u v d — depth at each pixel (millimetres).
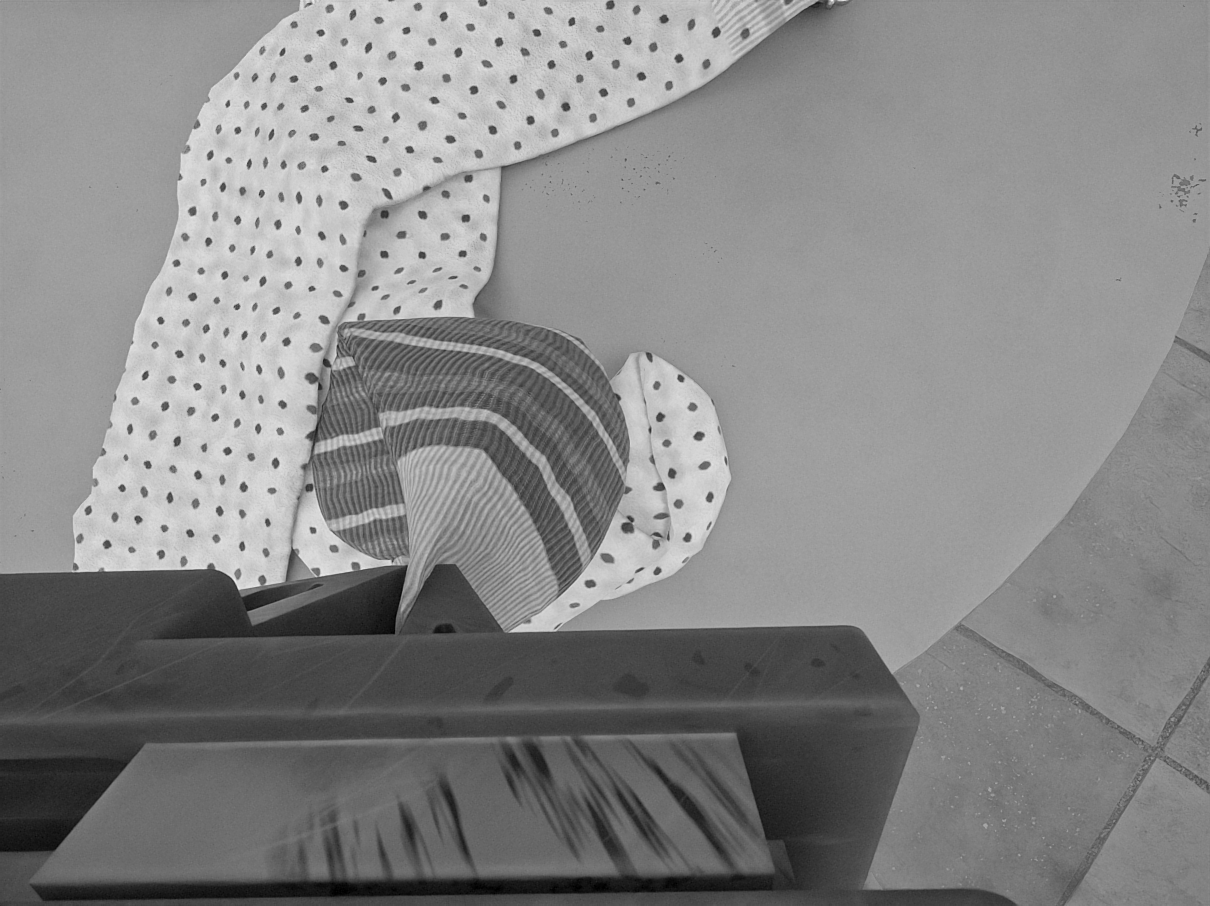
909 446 177
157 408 191
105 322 204
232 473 183
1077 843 817
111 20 213
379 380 133
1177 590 831
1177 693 821
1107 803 818
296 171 179
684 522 172
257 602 70
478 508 102
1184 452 844
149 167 207
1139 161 178
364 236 191
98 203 208
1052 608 843
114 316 204
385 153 181
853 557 176
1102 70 181
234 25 209
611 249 190
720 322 185
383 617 82
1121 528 844
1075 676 834
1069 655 837
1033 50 183
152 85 210
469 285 175
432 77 184
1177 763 817
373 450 179
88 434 201
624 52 188
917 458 177
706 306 186
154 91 209
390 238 190
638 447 164
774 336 183
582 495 133
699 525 173
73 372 203
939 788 839
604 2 190
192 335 192
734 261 186
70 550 198
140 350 195
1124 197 178
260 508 182
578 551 134
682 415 175
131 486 191
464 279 177
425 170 179
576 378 147
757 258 186
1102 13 182
